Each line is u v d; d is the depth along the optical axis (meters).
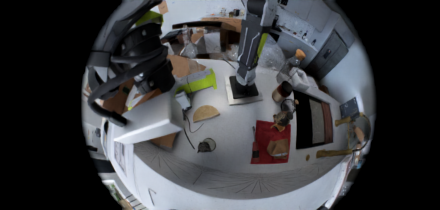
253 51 0.208
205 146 0.265
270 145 0.335
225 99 0.458
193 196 0.095
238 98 0.443
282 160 0.333
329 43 0.602
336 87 1.057
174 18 1.374
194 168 0.273
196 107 0.437
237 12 1.157
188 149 0.354
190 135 0.381
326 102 0.506
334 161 0.149
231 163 0.338
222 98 0.459
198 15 1.435
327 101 0.487
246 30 0.170
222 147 0.367
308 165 0.288
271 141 0.342
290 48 1.461
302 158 0.324
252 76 0.344
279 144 0.350
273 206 0.078
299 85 0.459
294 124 0.409
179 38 1.839
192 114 0.422
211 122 0.410
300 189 0.088
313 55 1.262
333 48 0.604
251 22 0.138
